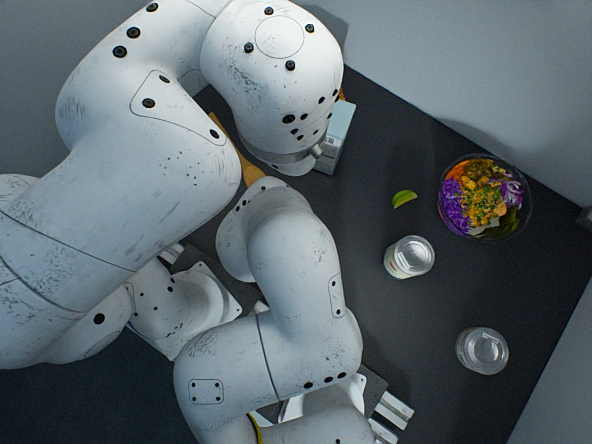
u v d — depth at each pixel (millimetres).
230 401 325
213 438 347
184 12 239
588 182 779
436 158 875
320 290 317
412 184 861
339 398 533
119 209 213
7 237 205
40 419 1463
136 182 214
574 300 811
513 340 792
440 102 839
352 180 861
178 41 244
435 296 809
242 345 331
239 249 435
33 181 335
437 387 771
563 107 665
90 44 673
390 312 801
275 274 315
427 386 771
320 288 316
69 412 1469
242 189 853
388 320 797
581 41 554
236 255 436
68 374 1498
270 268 316
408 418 728
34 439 1448
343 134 665
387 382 728
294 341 325
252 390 325
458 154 878
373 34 786
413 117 896
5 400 1475
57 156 758
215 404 324
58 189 212
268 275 318
